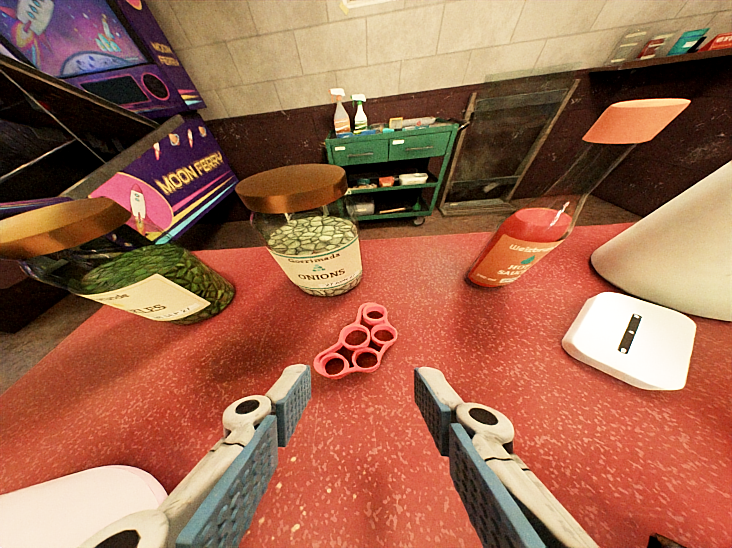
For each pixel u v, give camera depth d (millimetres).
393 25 1080
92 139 1089
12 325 1370
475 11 1038
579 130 1496
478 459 52
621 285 192
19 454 149
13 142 1658
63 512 90
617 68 1092
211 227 2287
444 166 1327
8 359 1223
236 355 190
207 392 168
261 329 208
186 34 1116
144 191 987
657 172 1495
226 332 210
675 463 113
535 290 208
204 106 1315
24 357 1222
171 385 175
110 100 1165
